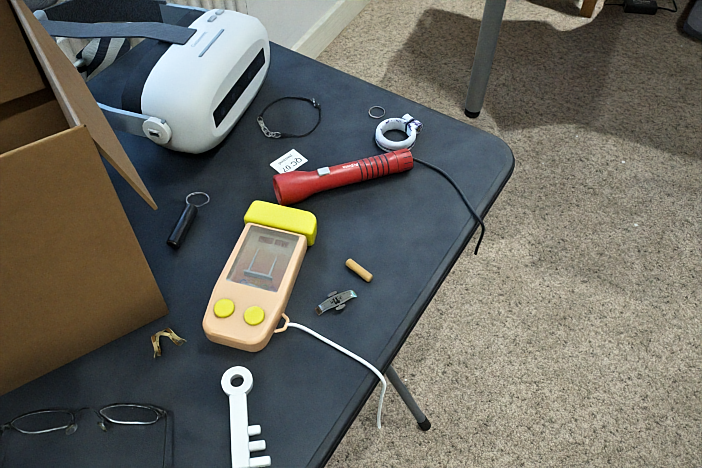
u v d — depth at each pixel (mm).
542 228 1569
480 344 1377
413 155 700
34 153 383
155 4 761
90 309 513
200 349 556
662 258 1520
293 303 586
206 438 510
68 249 454
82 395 530
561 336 1391
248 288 569
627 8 2103
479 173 685
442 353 1363
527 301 1443
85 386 534
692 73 1935
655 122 1802
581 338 1389
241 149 702
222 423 517
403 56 1963
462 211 653
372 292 594
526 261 1509
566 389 1317
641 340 1387
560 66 1945
